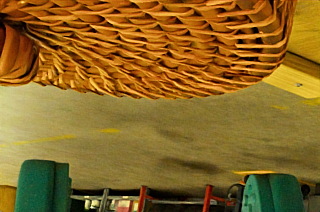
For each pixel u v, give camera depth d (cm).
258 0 20.3
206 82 28.2
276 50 23.7
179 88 30.3
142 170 711.3
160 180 754.3
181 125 484.9
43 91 465.8
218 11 21.4
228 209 738.8
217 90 29.5
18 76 24.6
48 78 32.5
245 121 440.7
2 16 24.8
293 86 89.7
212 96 400.1
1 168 916.8
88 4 22.0
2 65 23.7
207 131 487.5
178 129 498.7
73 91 450.4
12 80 24.7
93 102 468.9
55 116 536.1
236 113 426.2
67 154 703.2
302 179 591.9
